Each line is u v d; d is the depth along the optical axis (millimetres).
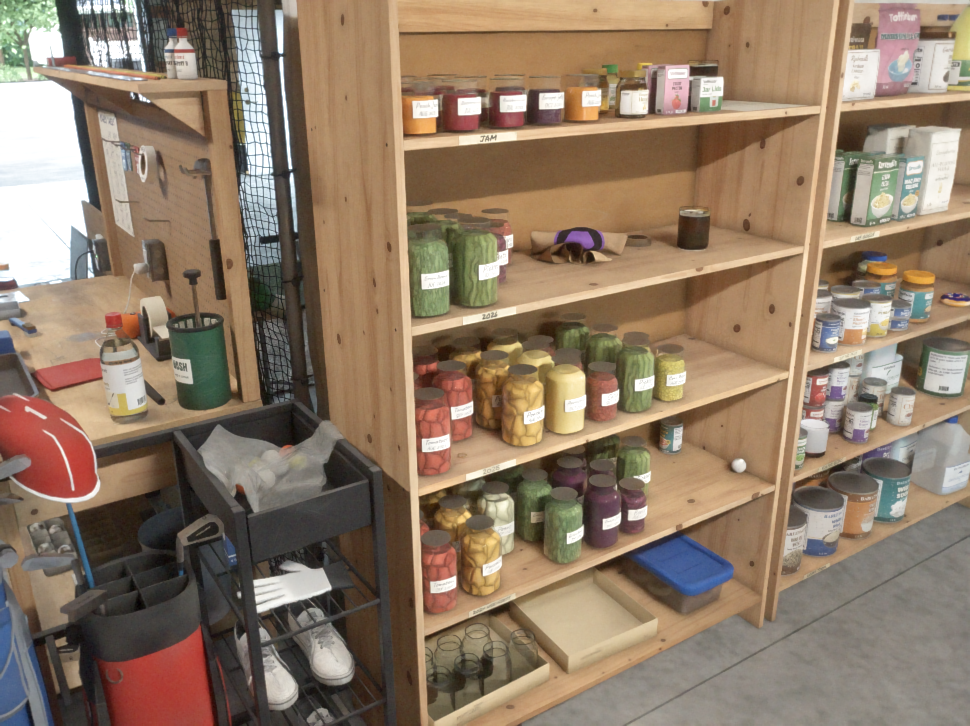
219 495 1649
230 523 1673
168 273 2621
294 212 9106
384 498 1906
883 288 2829
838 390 2779
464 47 1998
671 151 2444
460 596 2030
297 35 1915
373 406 1854
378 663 2153
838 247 3001
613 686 2456
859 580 2914
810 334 2388
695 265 2086
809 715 2343
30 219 8923
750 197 2377
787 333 2365
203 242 2225
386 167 1583
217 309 2242
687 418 2759
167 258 2593
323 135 1788
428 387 1852
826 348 2512
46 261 7230
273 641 1706
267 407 2022
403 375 1700
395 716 1945
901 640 2626
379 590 1817
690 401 2201
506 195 2181
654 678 2485
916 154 2574
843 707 2370
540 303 1832
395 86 1509
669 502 2423
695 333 2655
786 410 2430
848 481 2946
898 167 2463
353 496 1720
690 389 2275
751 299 2446
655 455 2692
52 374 2264
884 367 3055
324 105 1754
